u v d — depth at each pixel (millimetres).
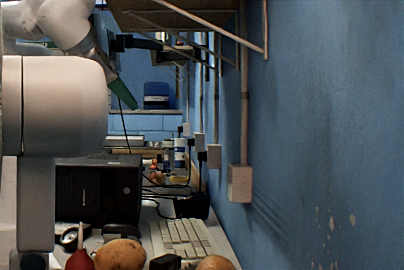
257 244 1048
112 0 1294
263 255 980
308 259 674
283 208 840
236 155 1395
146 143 4183
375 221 456
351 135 535
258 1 1079
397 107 418
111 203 1559
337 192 574
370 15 479
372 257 455
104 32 2245
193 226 1447
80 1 1064
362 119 503
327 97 623
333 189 589
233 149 1454
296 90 778
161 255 1227
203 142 2348
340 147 570
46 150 608
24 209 617
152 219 1683
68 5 1053
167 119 4491
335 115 591
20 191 618
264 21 992
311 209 677
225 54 1644
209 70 2164
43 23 1063
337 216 568
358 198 505
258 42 1090
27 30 1135
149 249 1335
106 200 1563
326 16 623
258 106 1092
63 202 1592
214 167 1738
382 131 450
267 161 987
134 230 1439
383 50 449
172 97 6061
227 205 1542
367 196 481
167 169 2986
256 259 1048
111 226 1460
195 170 2556
